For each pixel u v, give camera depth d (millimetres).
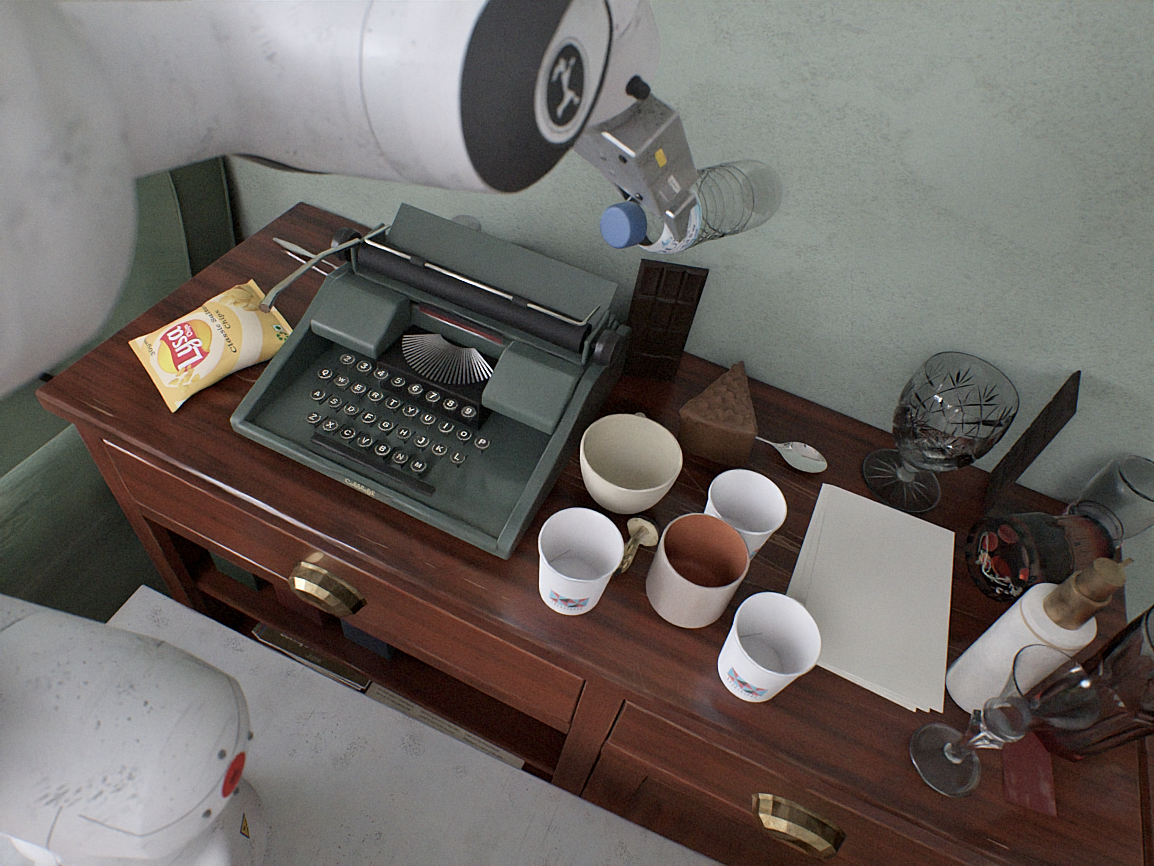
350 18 291
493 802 699
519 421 746
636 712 705
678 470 720
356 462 717
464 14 274
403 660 1062
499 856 669
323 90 305
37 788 334
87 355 811
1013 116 628
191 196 1020
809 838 681
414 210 835
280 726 719
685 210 506
